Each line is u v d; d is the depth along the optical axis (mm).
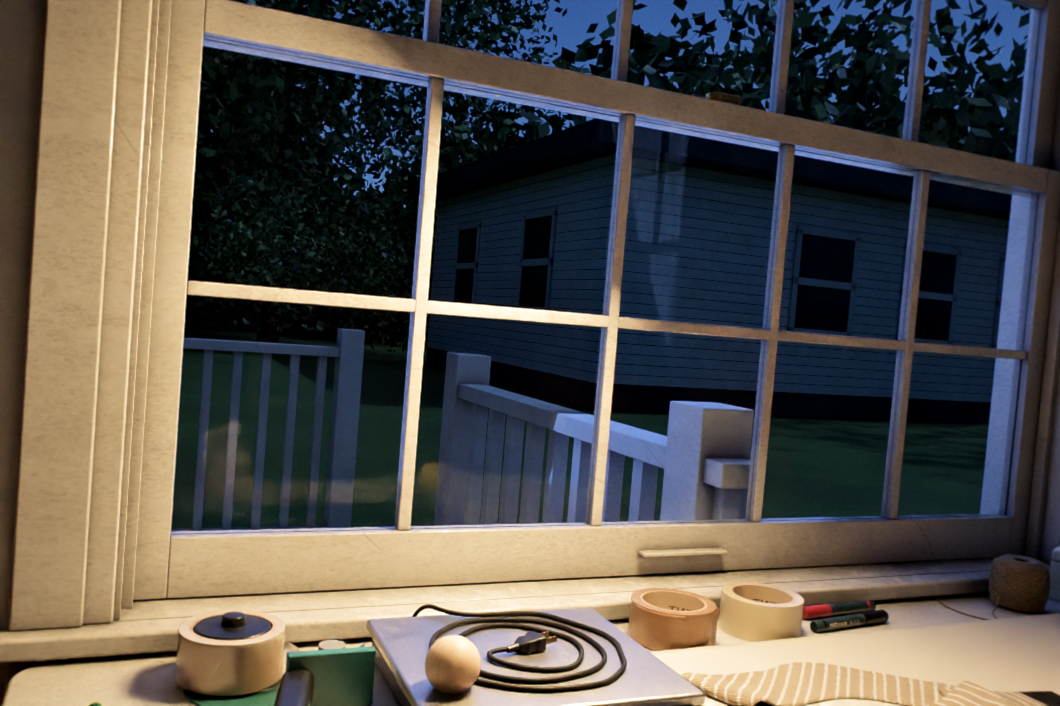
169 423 1013
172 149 995
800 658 1058
